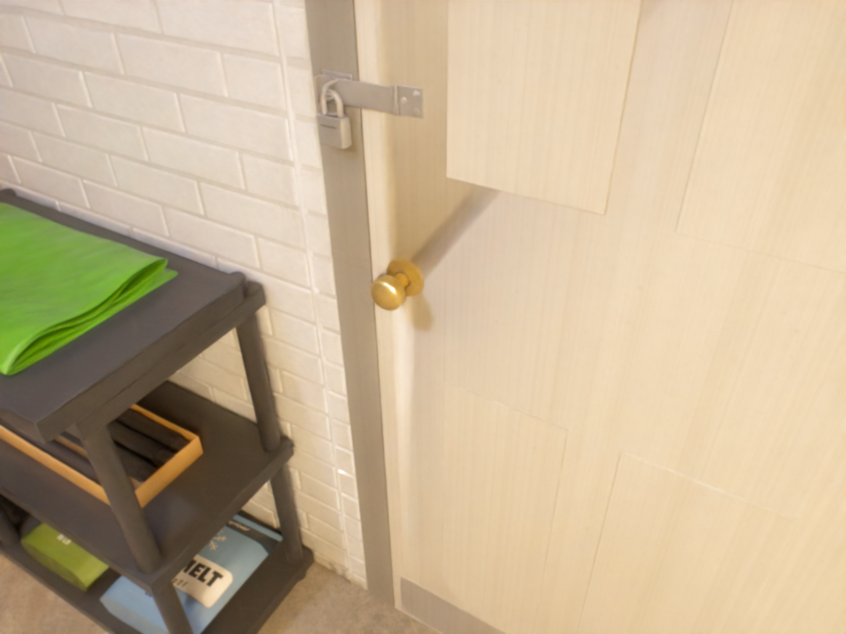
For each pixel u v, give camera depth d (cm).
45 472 136.0
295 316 121.2
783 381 77.7
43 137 132.2
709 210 71.3
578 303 86.7
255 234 114.7
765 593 96.6
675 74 66.3
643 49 66.6
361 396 122.7
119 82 111.4
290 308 119.8
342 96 87.9
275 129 98.6
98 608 154.9
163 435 138.2
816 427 78.6
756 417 82.0
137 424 141.0
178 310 105.5
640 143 71.7
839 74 59.1
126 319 103.7
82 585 154.3
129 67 108.1
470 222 88.9
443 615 150.5
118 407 97.6
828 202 65.0
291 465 151.9
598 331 87.4
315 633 157.1
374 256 101.7
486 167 82.7
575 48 69.6
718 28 62.3
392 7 78.3
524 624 134.3
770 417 81.0
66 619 160.8
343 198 98.6
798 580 92.2
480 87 77.5
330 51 86.1
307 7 84.4
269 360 132.6
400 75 82.6
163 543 122.4
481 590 136.0
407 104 84.0
